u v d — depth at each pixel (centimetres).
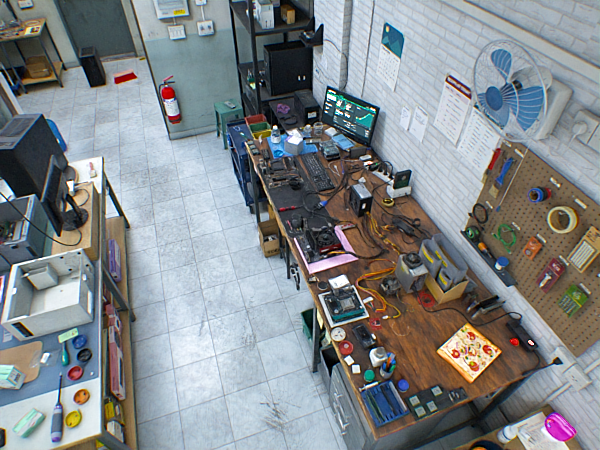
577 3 120.8
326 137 296.0
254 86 378.3
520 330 179.1
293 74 356.5
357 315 187.9
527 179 156.4
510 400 205.2
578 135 129.5
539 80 116.8
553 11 129.3
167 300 305.6
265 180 260.5
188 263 331.3
